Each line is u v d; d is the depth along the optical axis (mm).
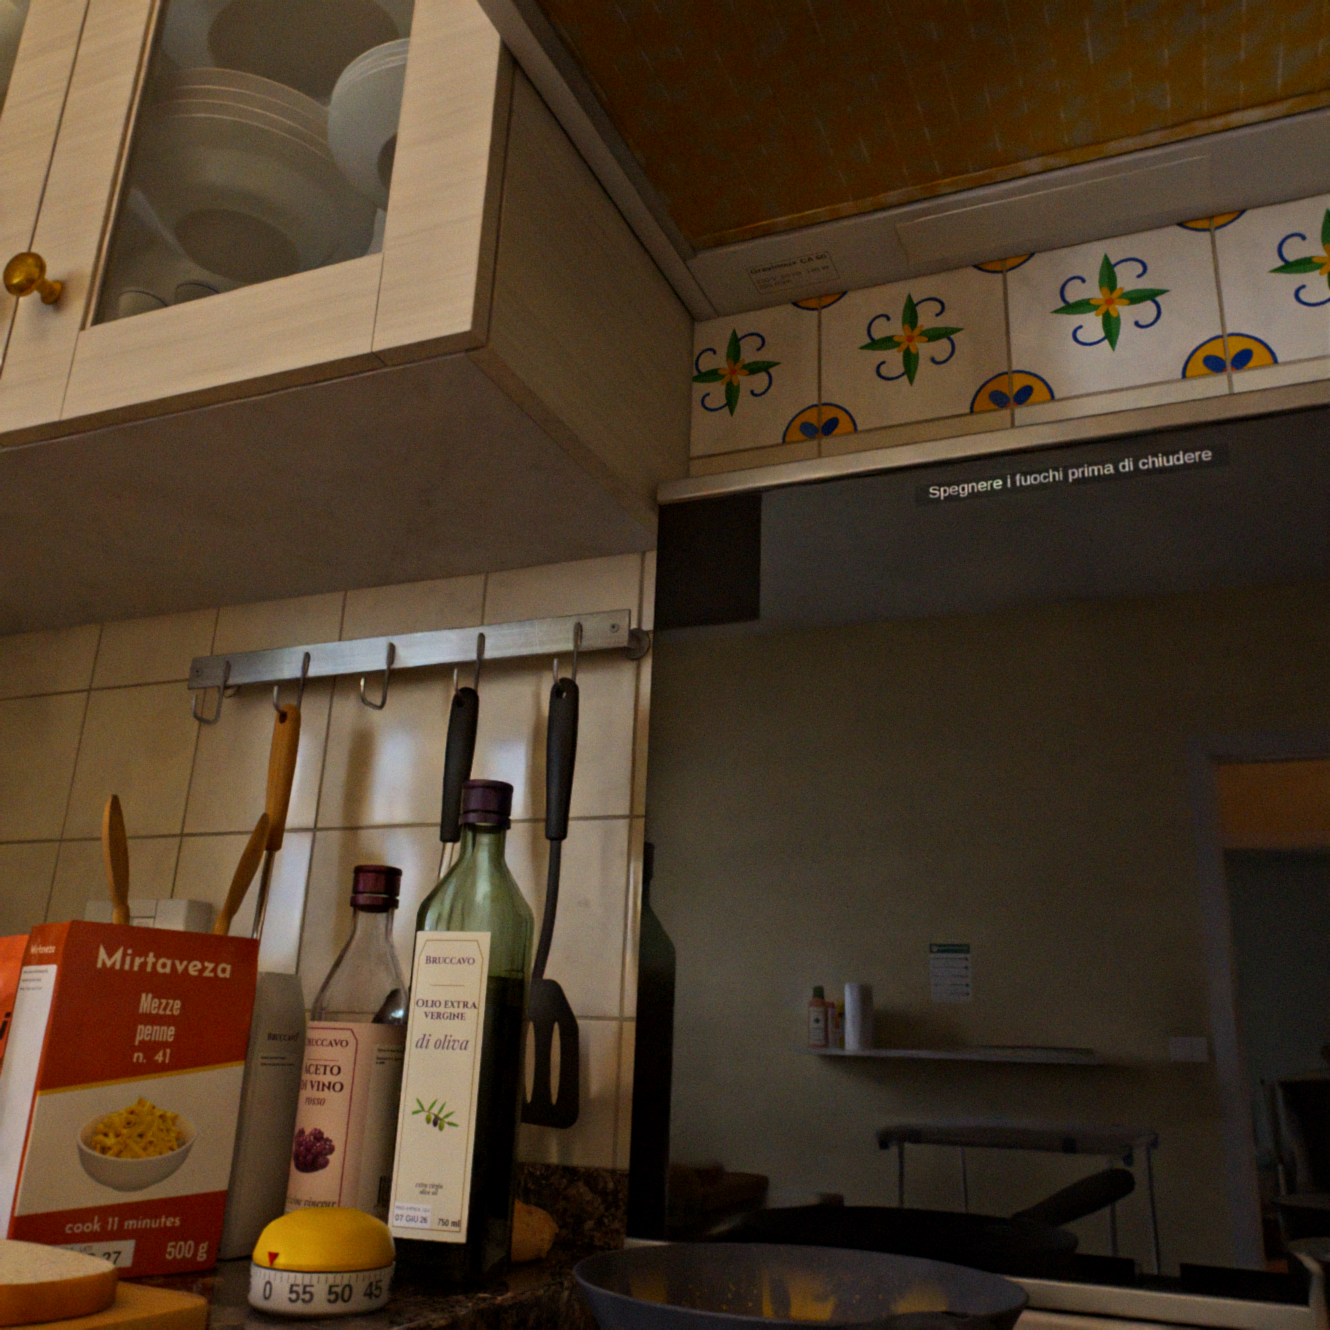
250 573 1093
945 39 767
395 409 802
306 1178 725
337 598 1128
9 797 1217
